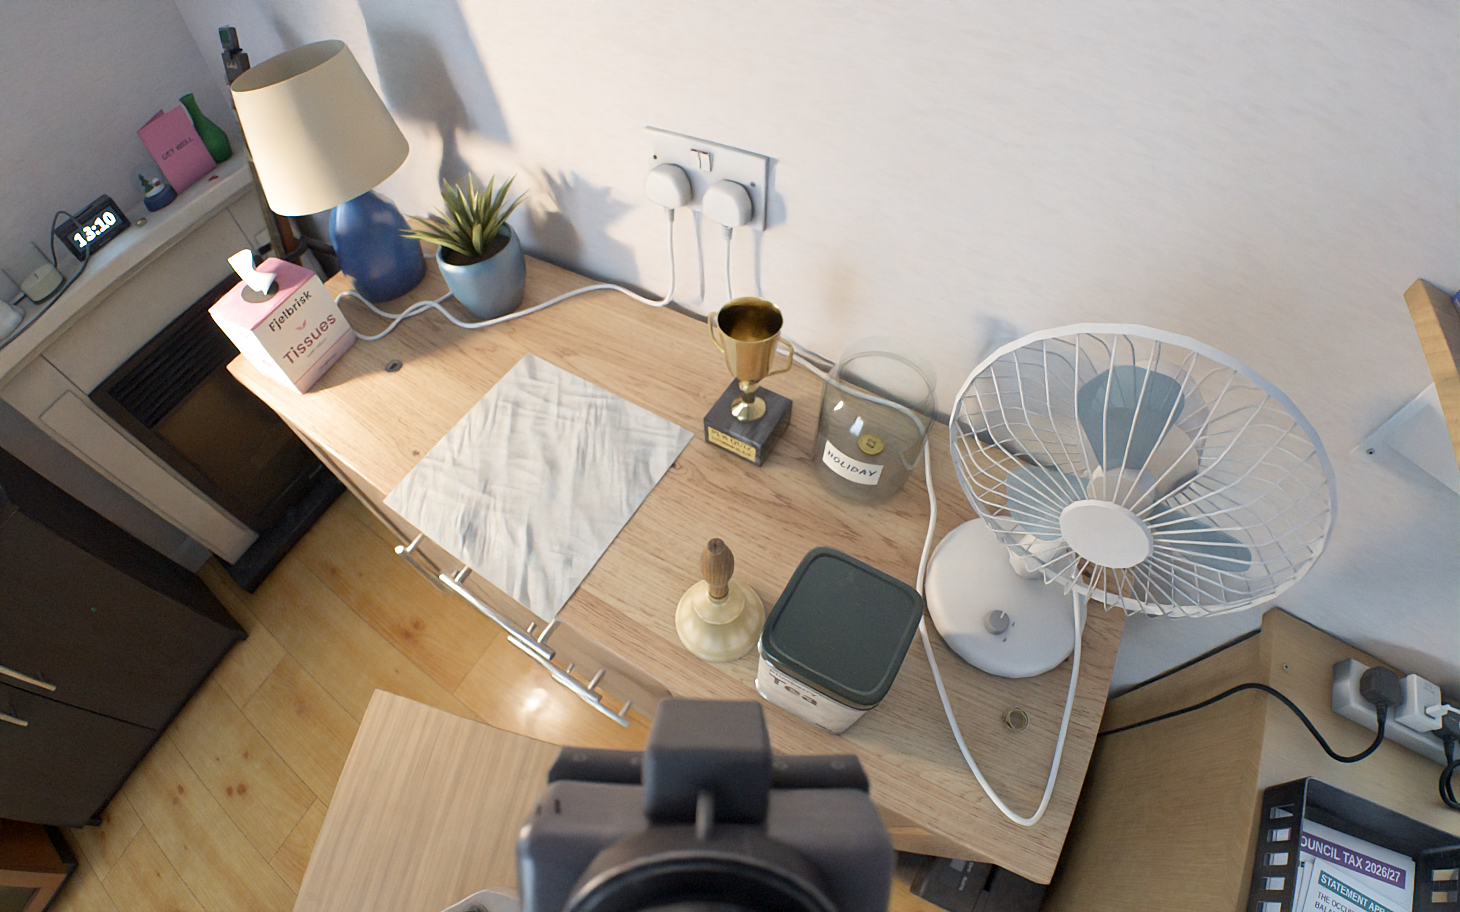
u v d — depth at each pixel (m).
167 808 1.015
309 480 1.461
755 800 0.135
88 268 0.788
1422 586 0.454
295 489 1.427
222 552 1.286
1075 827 0.817
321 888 0.478
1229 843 0.488
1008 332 0.551
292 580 1.362
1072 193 0.418
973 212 0.478
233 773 1.081
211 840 0.992
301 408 0.672
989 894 0.735
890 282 0.583
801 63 0.450
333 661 1.252
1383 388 0.367
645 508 0.601
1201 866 0.508
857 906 0.125
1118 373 0.373
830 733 0.481
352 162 0.589
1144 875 0.592
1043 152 0.407
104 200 0.797
